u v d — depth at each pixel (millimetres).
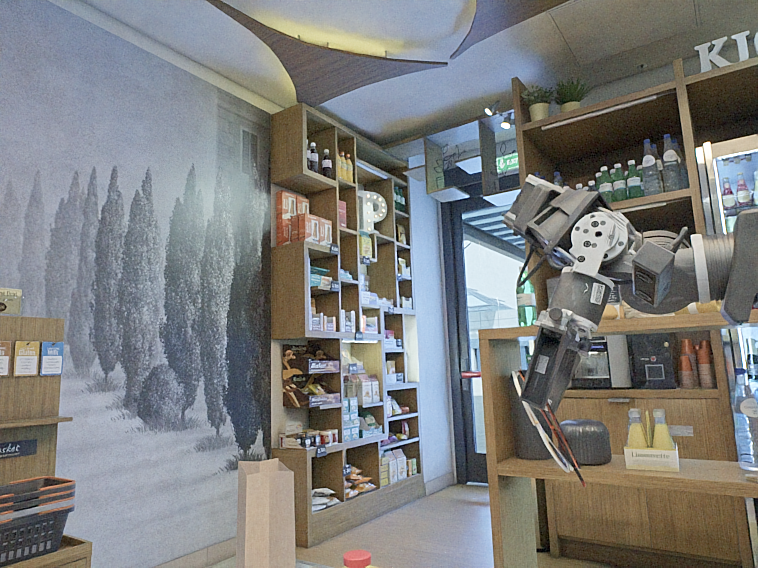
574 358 608
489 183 3867
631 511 2635
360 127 4196
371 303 3982
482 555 2892
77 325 2461
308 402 3285
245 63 3265
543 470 1675
